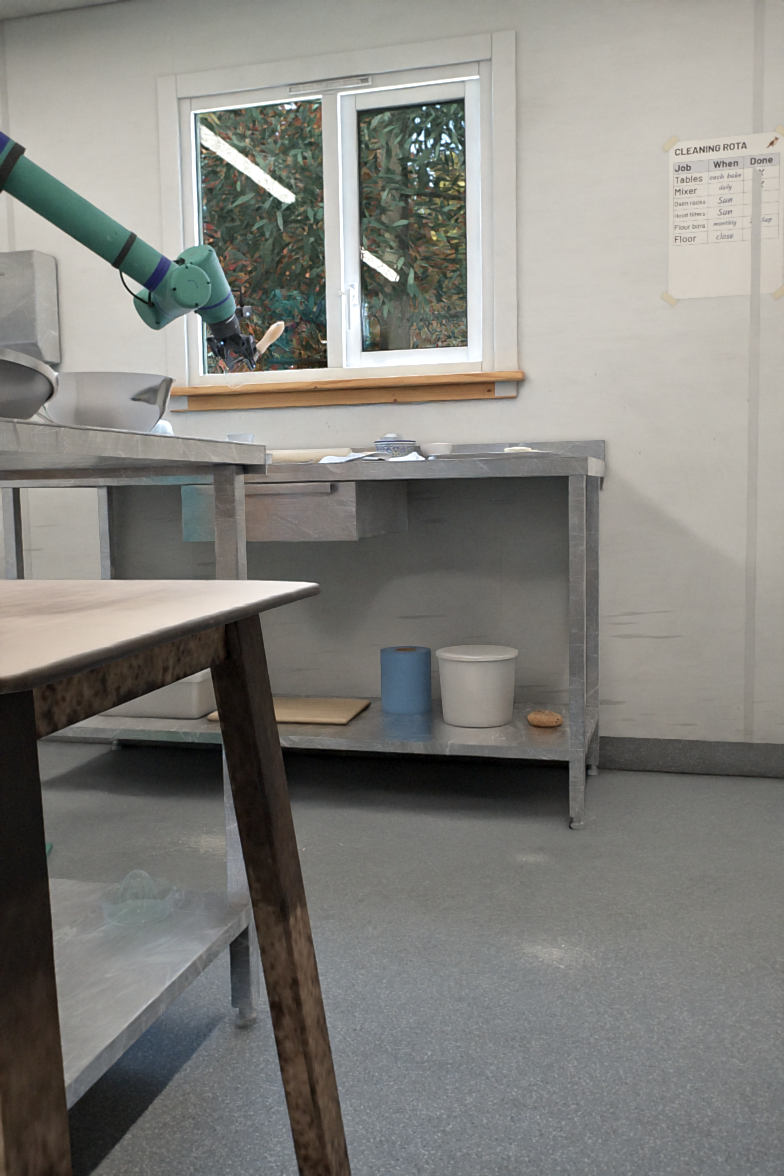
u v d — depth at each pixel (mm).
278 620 3322
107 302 3369
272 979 559
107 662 316
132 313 3350
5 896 304
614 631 3049
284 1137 1356
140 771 3172
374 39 3062
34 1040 311
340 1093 1453
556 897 2134
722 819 2612
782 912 2038
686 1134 1346
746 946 1891
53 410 1435
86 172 3343
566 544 3061
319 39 3105
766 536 2914
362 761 3240
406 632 3215
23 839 315
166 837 2555
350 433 3199
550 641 3101
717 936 1936
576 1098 1430
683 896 2127
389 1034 1608
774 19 2781
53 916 1582
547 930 1976
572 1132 1355
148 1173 1289
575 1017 1649
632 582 3022
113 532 3398
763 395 2880
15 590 520
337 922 2031
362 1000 1717
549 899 2125
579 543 2488
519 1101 1426
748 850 2388
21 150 2220
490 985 1761
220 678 530
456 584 3159
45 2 3255
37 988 315
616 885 2193
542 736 2672
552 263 2992
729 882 2197
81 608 431
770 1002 1685
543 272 3002
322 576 3268
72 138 3344
